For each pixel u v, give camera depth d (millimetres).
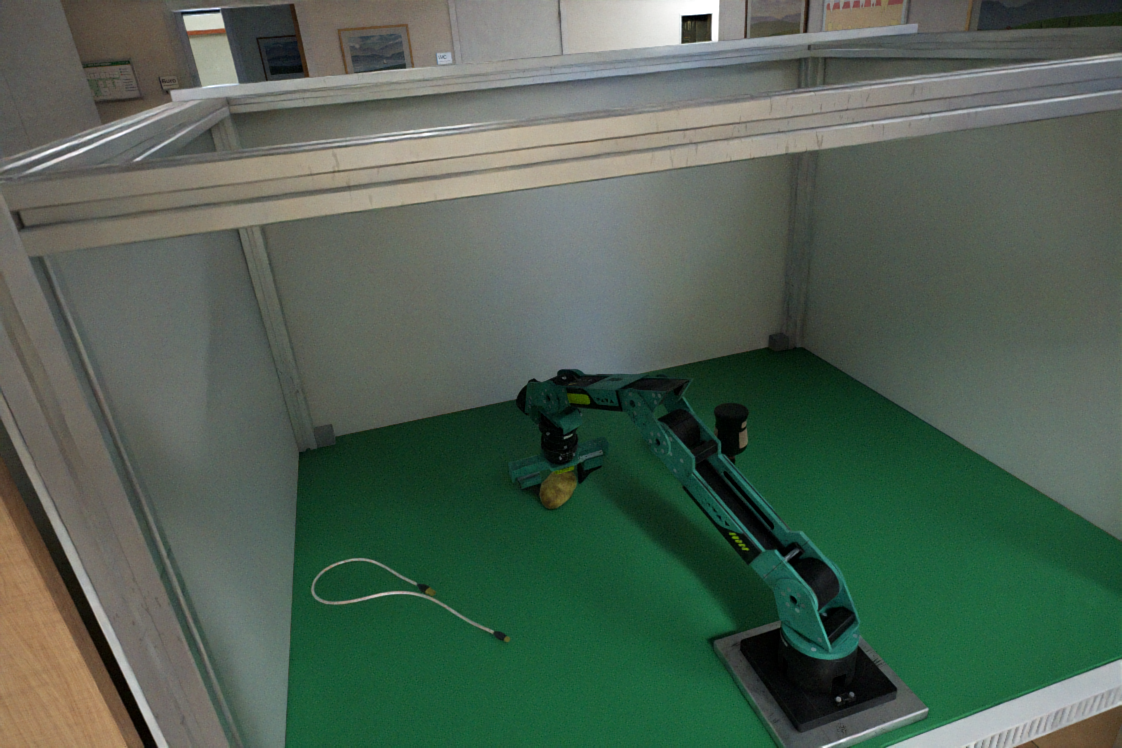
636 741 885
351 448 1586
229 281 1179
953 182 1320
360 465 1519
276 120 1348
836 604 908
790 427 1530
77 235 392
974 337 1343
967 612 1032
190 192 408
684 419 982
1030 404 1254
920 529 1203
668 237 1692
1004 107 541
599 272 1674
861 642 976
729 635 1026
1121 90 570
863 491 1309
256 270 1407
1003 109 542
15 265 389
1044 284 1183
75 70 1339
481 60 6968
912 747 854
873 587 1090
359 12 6498
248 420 1104
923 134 529
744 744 871
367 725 935
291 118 1354
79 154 499
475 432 1610
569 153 465
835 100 497
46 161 451
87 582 474
